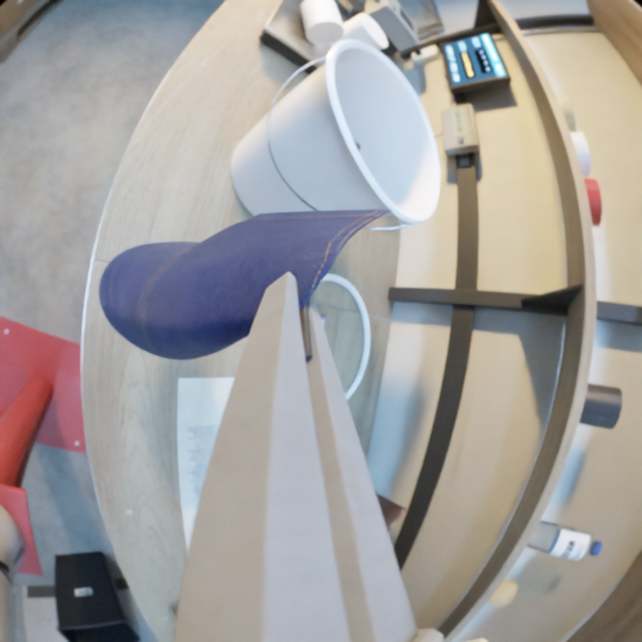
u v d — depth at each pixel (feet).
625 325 1.116
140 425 1.079
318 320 0.270
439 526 2.004
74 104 1.779
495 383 1.891
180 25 2.271
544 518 1.341
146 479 1.093
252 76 1.164
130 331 0.646
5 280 1.786
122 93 2.254
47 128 1.632
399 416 2.507
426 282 2.422
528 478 1.544
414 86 2.473
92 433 0.896
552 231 1.560
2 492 0.538
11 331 1.913
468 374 2.071
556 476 0.867
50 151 1.818
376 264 2.328
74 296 2.606
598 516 0.990
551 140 1.223
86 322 0.866
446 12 1.859
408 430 2.419
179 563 1.199
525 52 0.821
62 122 1.771
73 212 2.368
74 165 2.172
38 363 2.245
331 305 1.965
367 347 2.287
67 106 1.711
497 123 1.793
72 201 2.314
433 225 2.381
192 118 1.011
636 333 1.039
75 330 2.666
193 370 1.275
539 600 1.036
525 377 1.713
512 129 1.690
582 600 0.716
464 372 1.979
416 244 2.513
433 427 2.114
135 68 2.191
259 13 0.994
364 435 2.555
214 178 1.193
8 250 1.748
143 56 2.169
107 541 2.811
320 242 0.333
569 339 1.229
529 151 1.611
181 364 1.225
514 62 1.445
